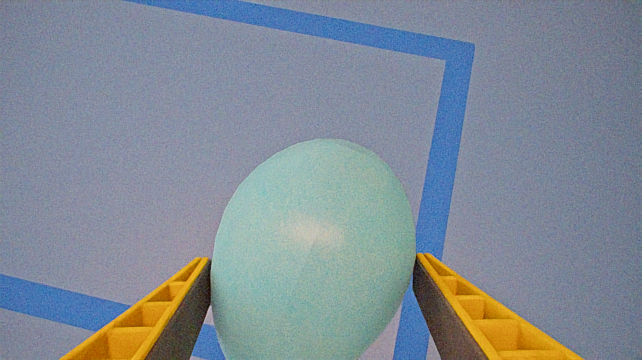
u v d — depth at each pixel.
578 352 0.402
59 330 0.409
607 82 0.488
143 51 0.502
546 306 0.415
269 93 0.485
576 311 0.413
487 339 0.097
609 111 0.477
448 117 0.475
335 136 0.469
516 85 0.487
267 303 0.114
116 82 0.490
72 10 0.520
